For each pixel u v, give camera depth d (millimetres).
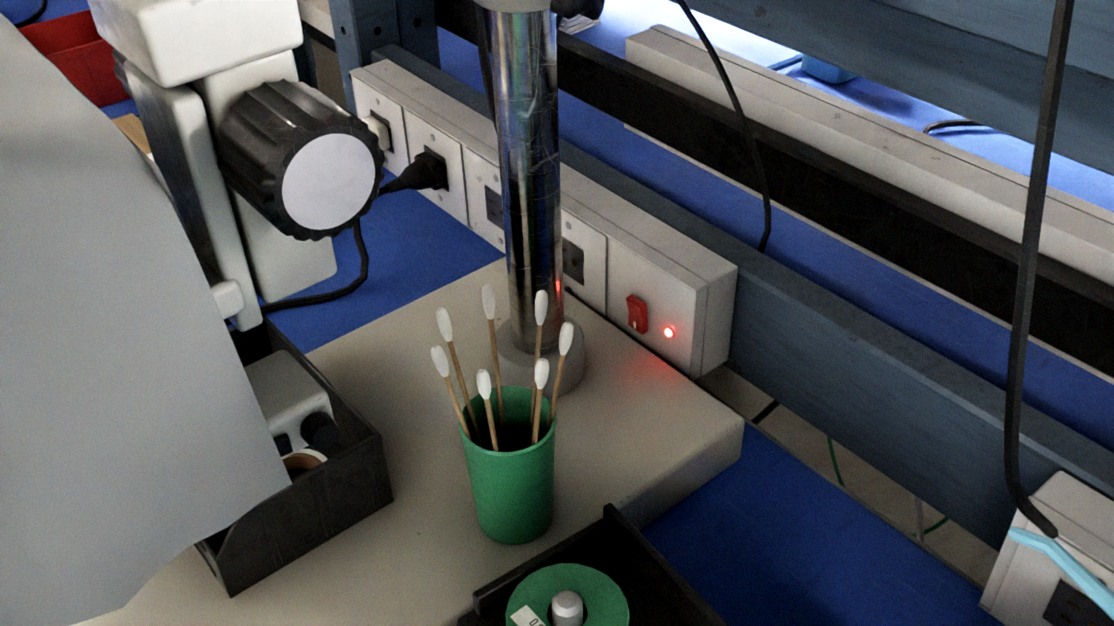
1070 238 608
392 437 660
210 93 379
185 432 359
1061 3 342
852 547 635
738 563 628
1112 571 493
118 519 359
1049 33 422
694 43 839
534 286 638
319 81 3173
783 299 665
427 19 1035
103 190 304
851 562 626
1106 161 549
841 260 809
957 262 656
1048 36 423
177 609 560
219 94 380
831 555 631
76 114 325
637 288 717
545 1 515
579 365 687
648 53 838
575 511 607
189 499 376
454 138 837
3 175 285
